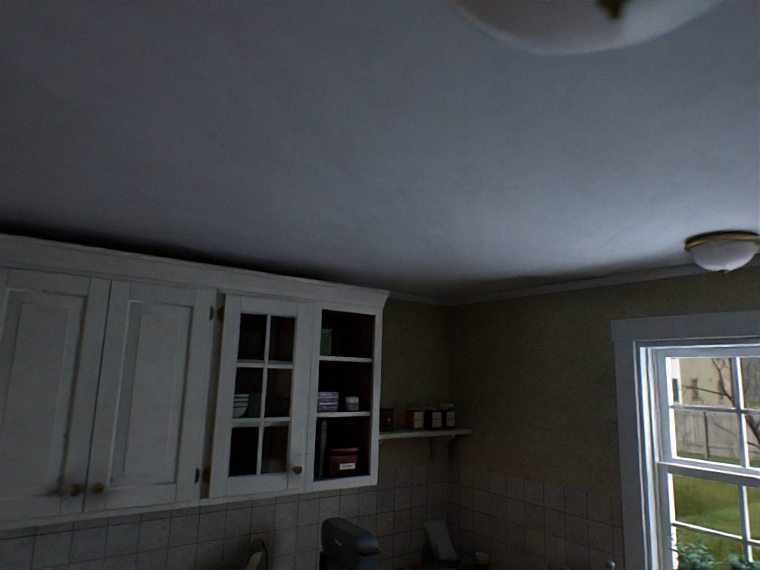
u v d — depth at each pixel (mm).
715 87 767
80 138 1002
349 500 2404
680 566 1753
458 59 718
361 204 1340
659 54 694
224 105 861
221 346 1816
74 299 1572
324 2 616
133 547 1856
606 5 431
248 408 2103
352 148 1010
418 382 2749
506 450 2493
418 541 2610
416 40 680
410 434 2425
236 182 1211
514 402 2490
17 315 1480
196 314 1777
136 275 1690
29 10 645
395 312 2716
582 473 2156
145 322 1678
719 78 744
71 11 644
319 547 2284
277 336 2291
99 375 1586
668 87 770
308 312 2037
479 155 1025
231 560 2053
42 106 883
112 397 1593
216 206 1392
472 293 2691
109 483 1567
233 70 760
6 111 904
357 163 1081
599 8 438
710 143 945
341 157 1054
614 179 1125
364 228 1559
